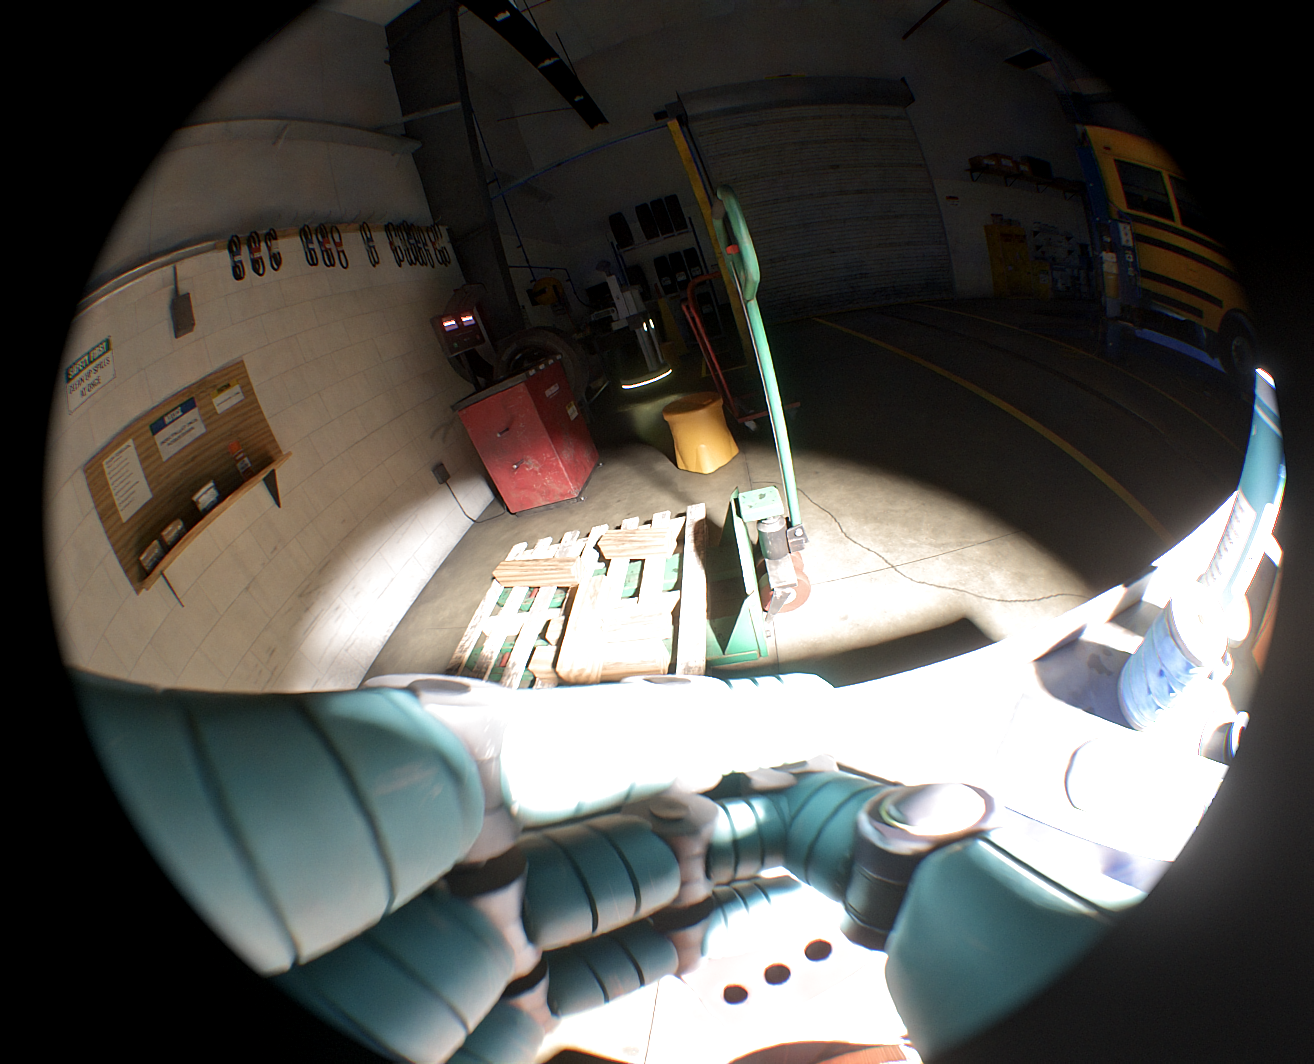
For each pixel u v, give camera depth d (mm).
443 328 1864
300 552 1332
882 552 1266
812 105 3729
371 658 1609
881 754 183
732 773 103
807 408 2599
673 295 6336
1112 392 1382
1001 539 1060
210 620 741
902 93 2825
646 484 2345
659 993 82
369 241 1697
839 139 4076
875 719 206
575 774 53
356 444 1792
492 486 3088
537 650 1103
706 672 1095
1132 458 918
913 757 171
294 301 1268
